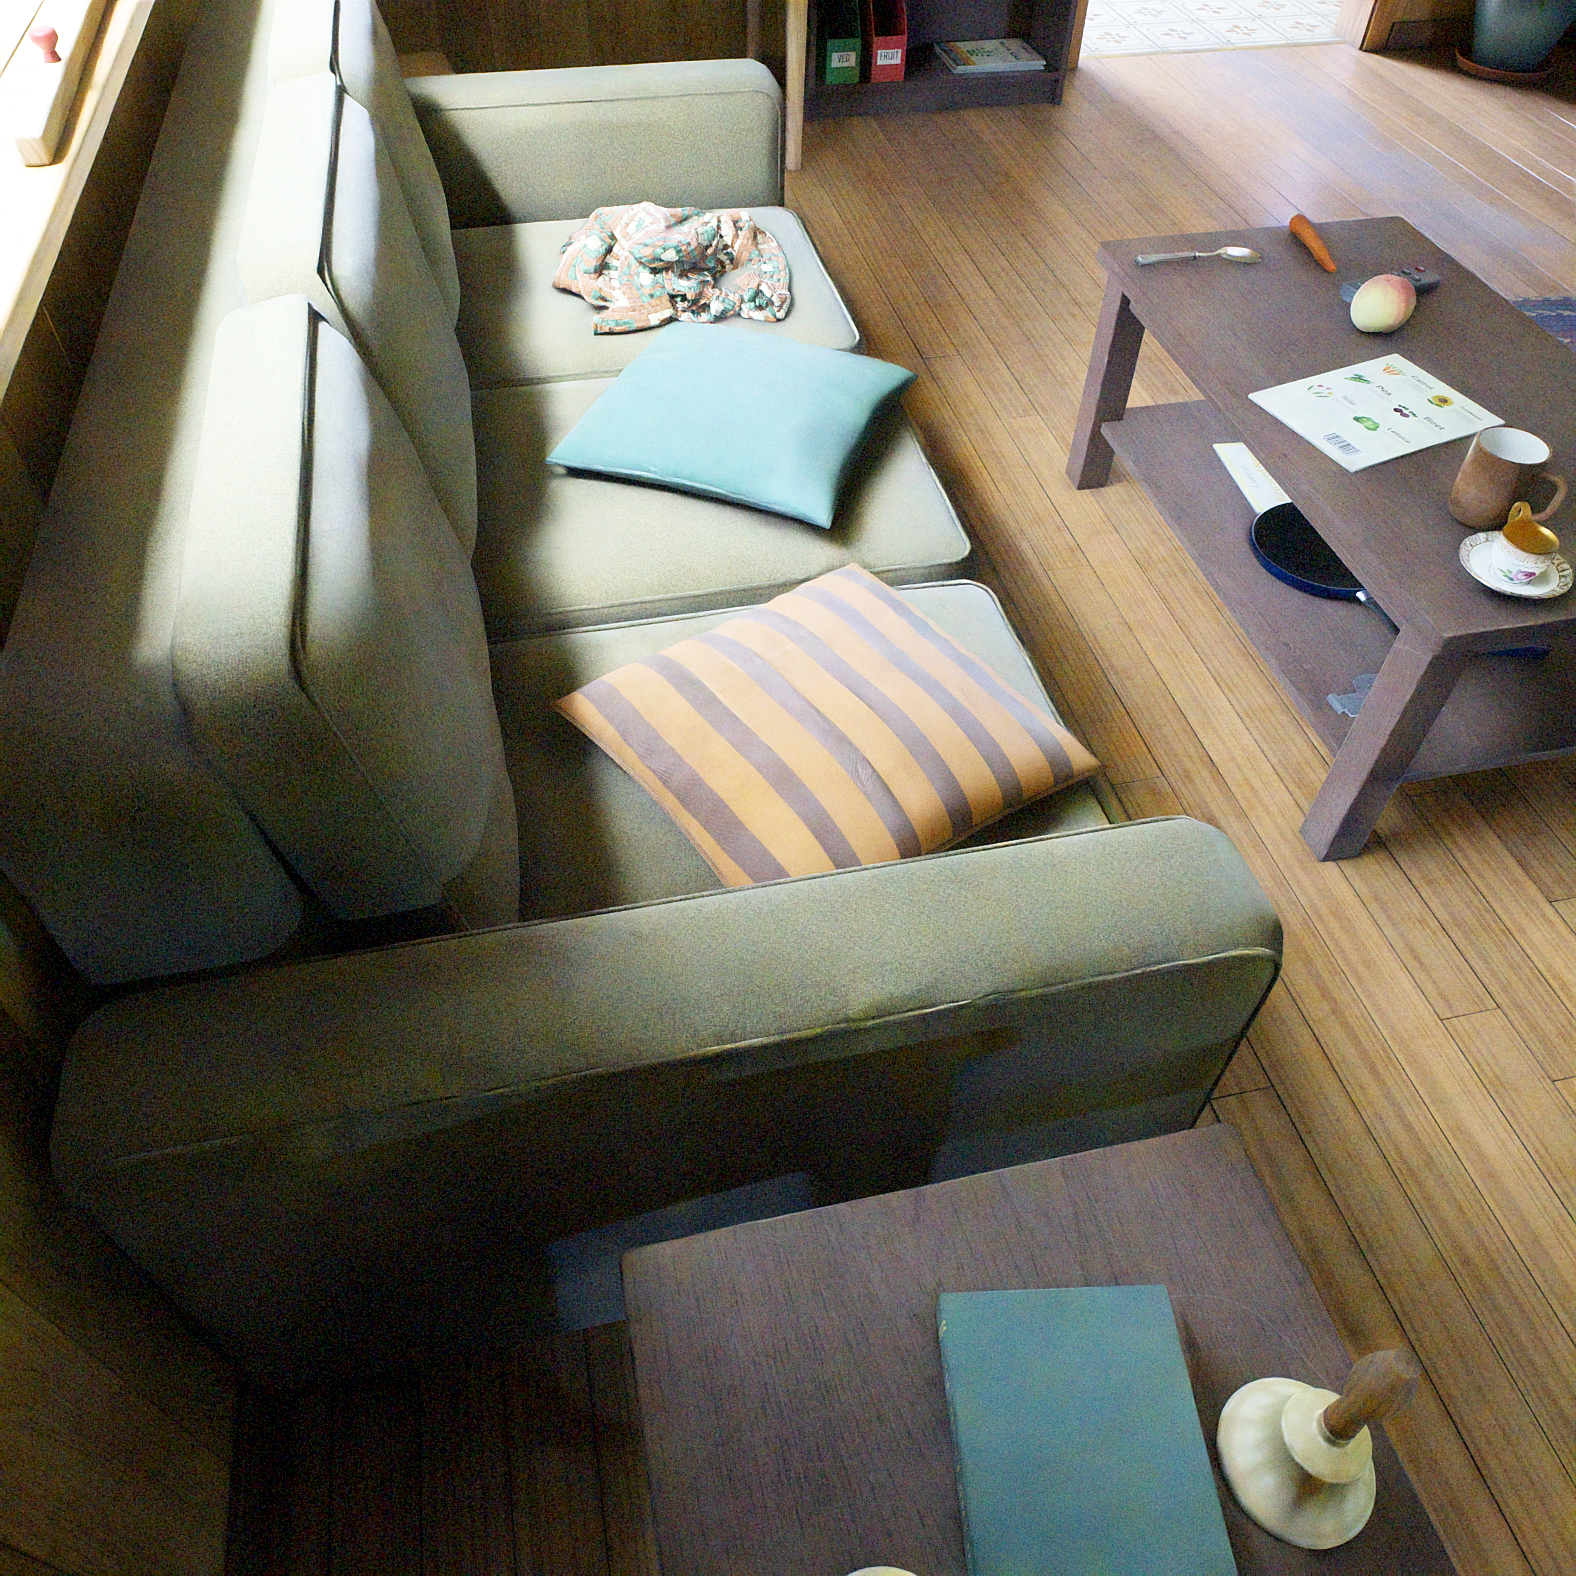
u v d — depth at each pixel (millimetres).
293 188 1140
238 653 722
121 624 796
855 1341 698
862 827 1052
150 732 734
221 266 1132
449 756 899
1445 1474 1182
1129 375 2109
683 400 1471
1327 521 1521
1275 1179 1379
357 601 798
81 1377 852
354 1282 906
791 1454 658
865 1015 832
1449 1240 1336
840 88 3410
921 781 1078
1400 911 1635
